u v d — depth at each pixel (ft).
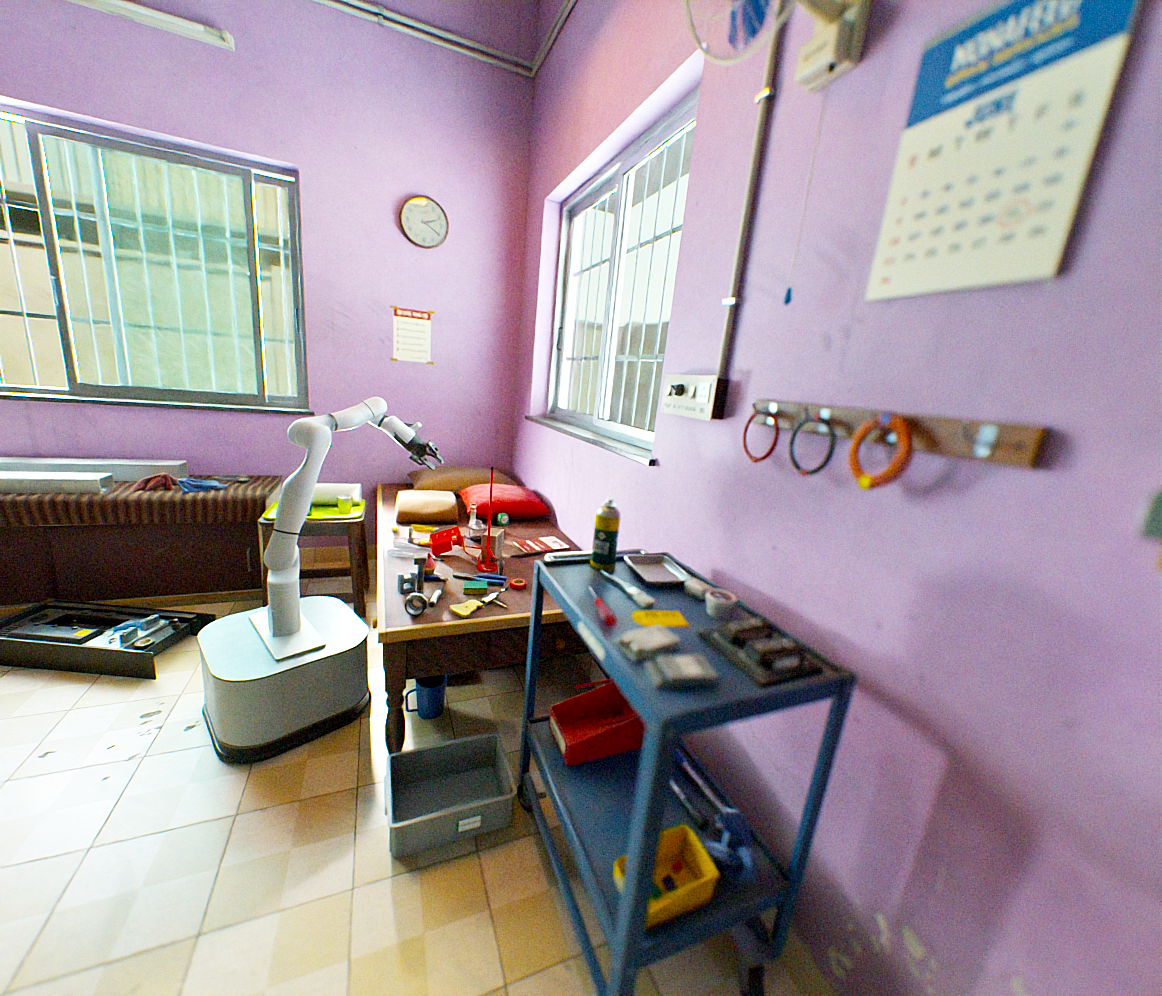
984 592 2.323
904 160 2.619
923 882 2.596
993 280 2.245
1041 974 2.134
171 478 7.469
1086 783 1.993
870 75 2.837
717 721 2.343
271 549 4.957
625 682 2.524
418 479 8.806
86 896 3.506
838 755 3.072
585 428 7.576
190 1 6.913
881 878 2.814
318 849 3.997
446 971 3.268
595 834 3.315
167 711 5.339
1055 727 2.083
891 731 2.752
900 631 2.699
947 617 2.475
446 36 8.112
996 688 2.281
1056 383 2.070
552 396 9.198
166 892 3.580
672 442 4.776
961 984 2.429
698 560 4.402
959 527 2.421
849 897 3.007
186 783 4.485
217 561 7.553
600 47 6.228
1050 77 2.050
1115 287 1.903
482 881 3.868
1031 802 2.162
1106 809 1.938
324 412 8.943
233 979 3.121
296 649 5.034
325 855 3.954
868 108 2.850
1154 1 1.802
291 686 4.835
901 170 2.634
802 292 3.303
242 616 5.620
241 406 8.502
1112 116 1.907
